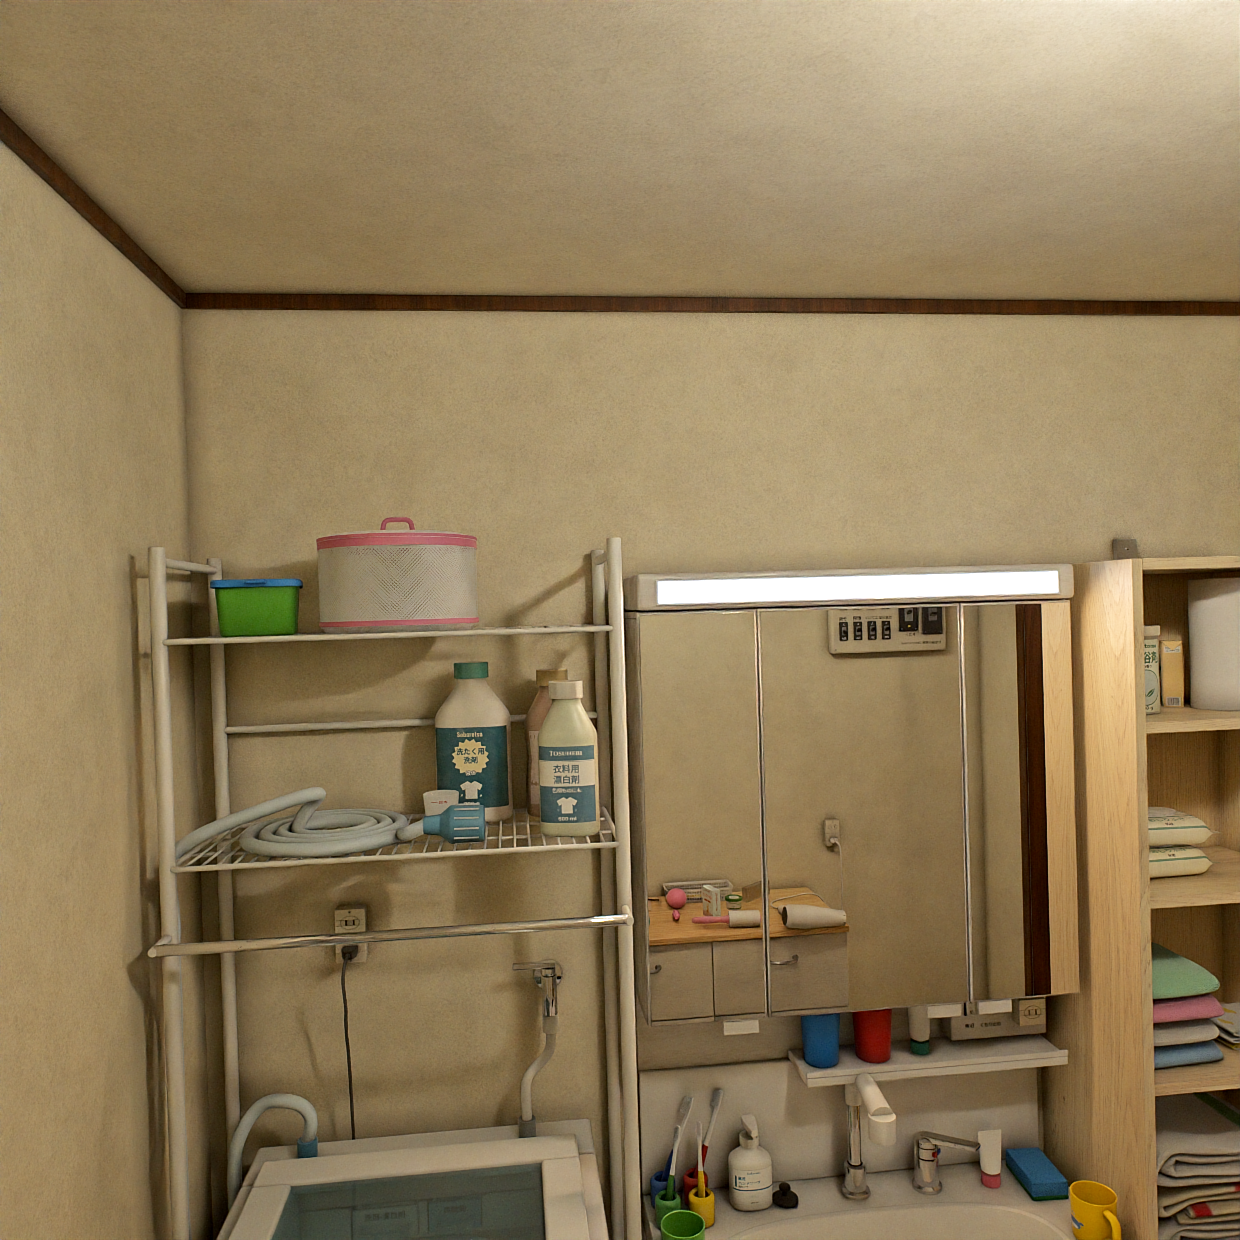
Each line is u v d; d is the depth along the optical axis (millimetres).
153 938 1422
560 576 1711
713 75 1011
